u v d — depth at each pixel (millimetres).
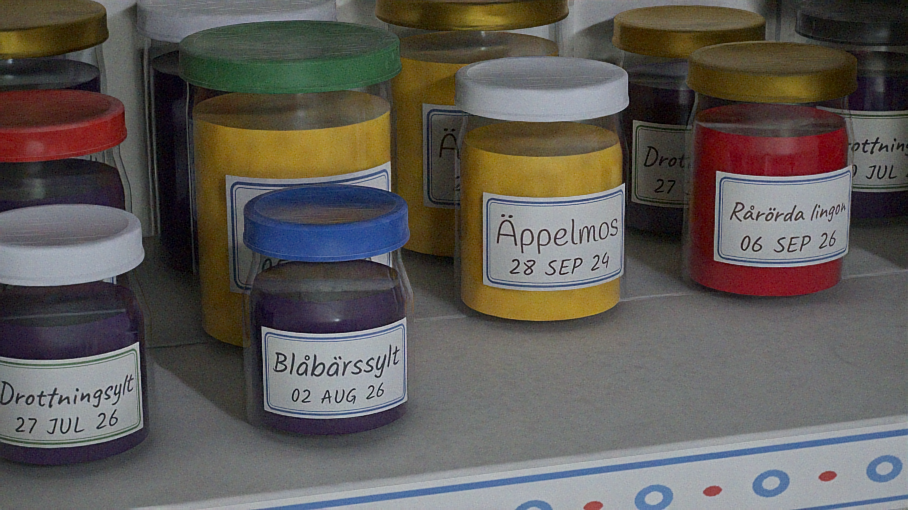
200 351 823
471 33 976
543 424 745
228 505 684
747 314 864
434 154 915
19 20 859
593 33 1020
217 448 725
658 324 852
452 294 892
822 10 986
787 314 864
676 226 961
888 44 961
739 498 740
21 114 780
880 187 980
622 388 780
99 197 780
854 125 973
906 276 914
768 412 755
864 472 753
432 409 760
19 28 839
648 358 812
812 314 863
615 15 1021
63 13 875
